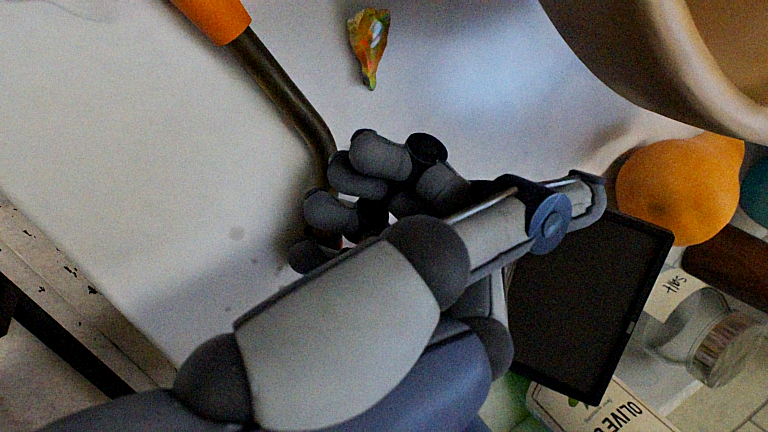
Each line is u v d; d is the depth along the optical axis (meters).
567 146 0.291
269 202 0.217
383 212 0.175
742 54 0.183
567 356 0.295
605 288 0.275
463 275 0.102
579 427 0.306
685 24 0.100
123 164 0.182
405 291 0.093
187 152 0.191
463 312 0.117
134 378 0.274
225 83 0.187
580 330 0.288
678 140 0.294
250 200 0.212
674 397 0.384
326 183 0.209
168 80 0.178
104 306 0.244
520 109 0.261
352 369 0.084
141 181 0.188
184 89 0.181
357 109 0.217
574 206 0.126
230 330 0.236
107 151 0.178
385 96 0.221
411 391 0.093
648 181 0.286
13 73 0.156
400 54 0.216
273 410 0.080
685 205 0.276
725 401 0.386
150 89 0.176
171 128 0.185
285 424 0.080
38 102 0.162
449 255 0.099
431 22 0.216
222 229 0.212
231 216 0.211
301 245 0.165
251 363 0.082
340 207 0.166
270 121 0.201
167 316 0.217
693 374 0.339
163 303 0.214
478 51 0.234
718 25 0.193
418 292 0.094
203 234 0.209
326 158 0.203
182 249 0.207
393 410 0.090
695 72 0.109
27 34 0.154
